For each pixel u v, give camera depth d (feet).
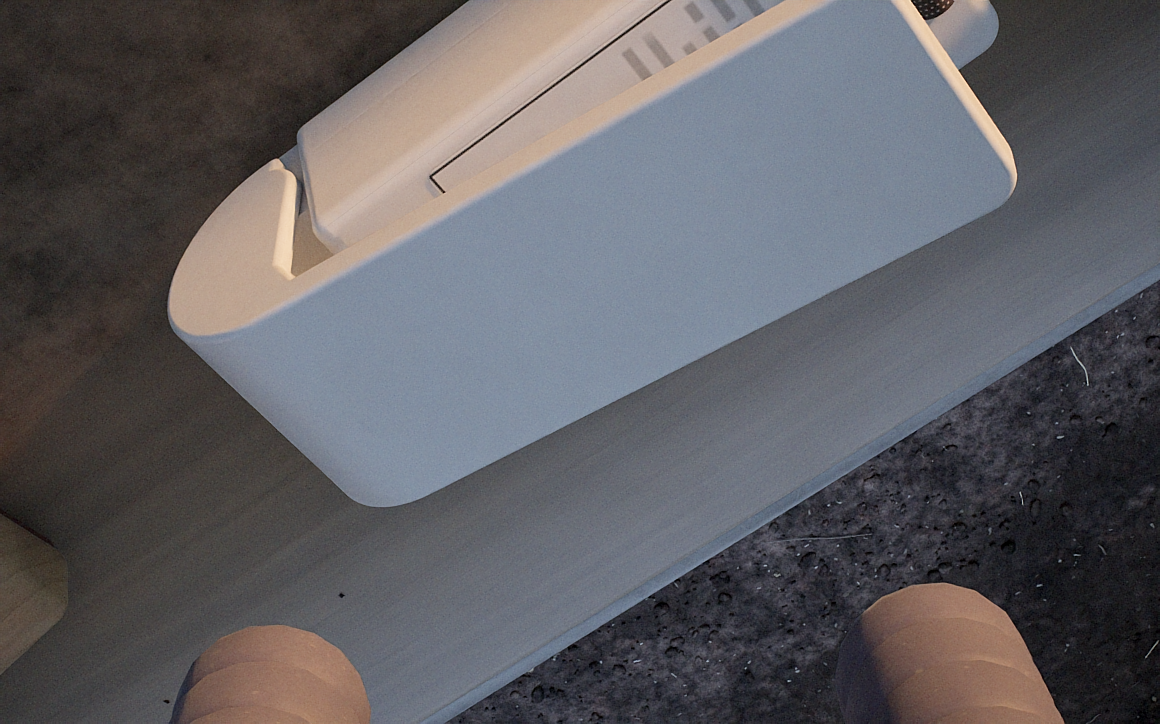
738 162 0.826
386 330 0.881
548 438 1.099
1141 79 1.047
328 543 1.109
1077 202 1.080
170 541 1.090
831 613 5.358
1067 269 1.101
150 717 1.151
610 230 0.848
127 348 1.023
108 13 0.930
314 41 0.955
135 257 0.997
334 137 0.942
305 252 0.943
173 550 1.093
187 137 0.969
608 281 0.864
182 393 1.043
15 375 1.020
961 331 1.111
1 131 0.951
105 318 1.012
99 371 1.027
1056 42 1.026
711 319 0.878
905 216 0.844
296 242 0.940
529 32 0.899
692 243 0.852
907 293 1.091
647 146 0.821
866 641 0.509
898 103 0.809
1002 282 1.098
